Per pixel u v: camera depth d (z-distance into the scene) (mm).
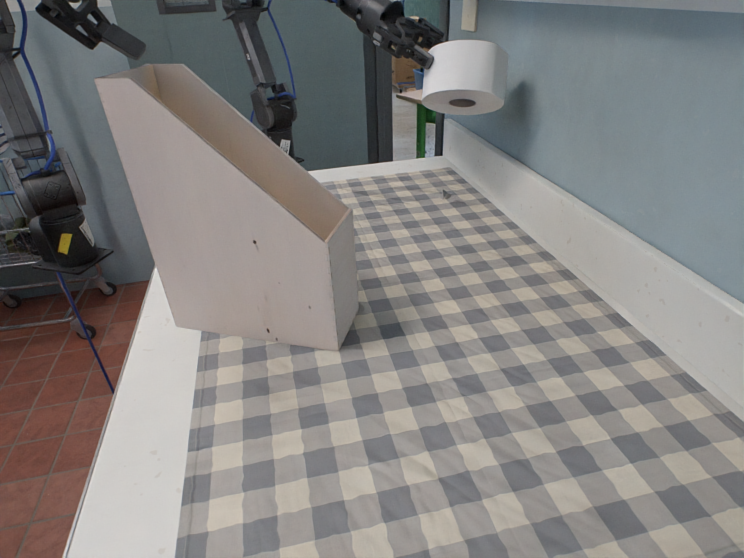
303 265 519
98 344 1988
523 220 847
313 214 581
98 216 2193
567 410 484
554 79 731
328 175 1106
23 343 2017
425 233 832
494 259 746
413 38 803
